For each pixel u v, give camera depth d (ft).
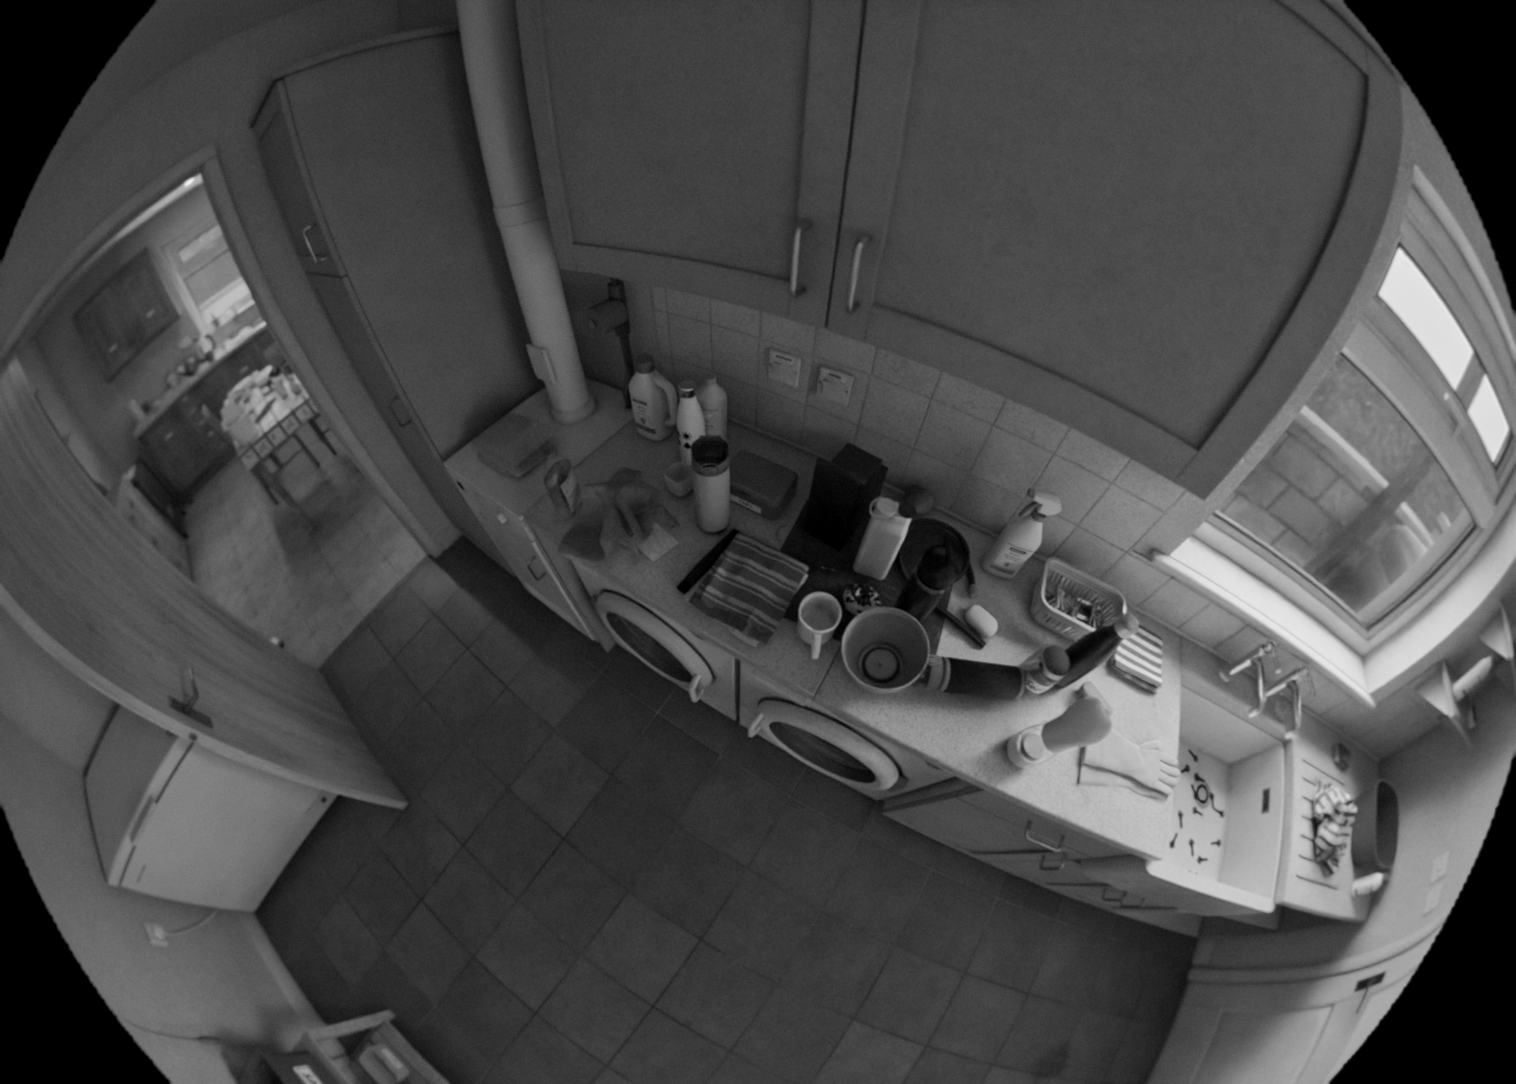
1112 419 1.498
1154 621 2.965
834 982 3.428
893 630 2.766
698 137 1.596
